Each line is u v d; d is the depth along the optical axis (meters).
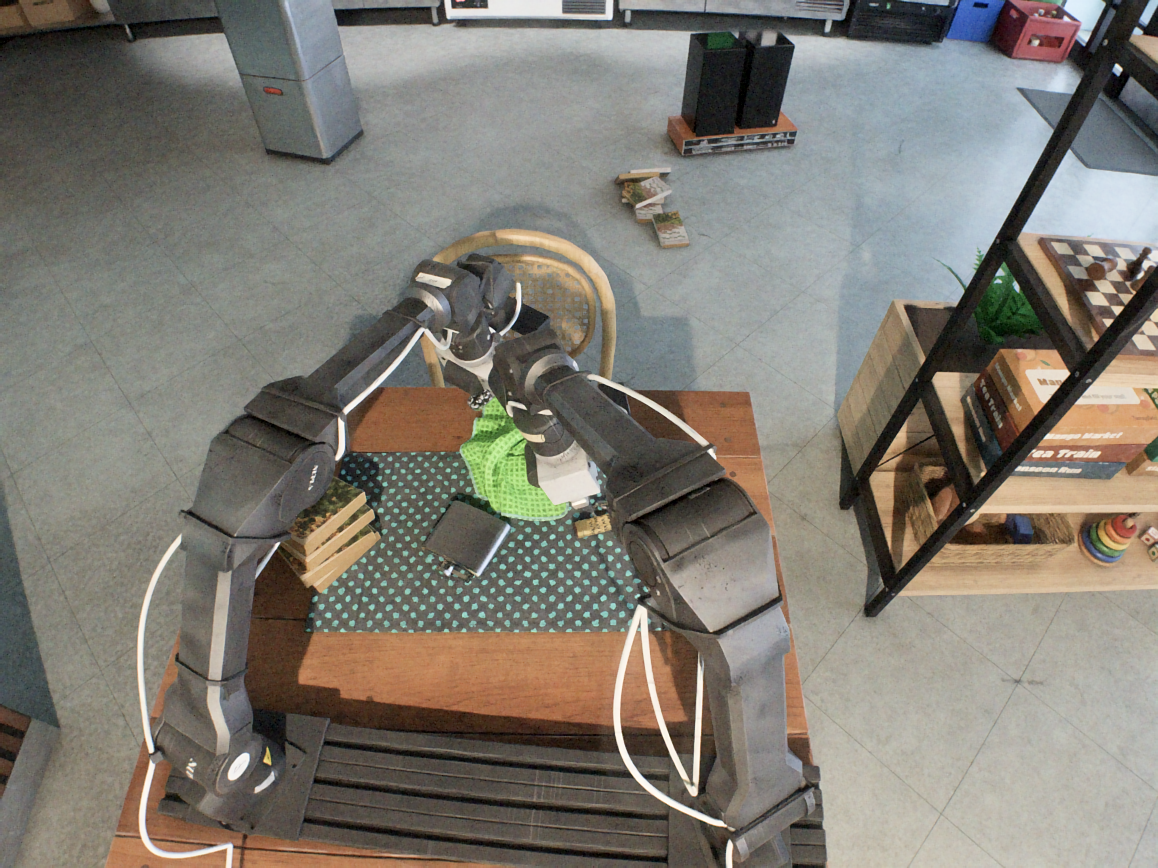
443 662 0.797
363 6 3.636
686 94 2.835
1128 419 1.099
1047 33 3.675
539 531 0.905
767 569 0.432
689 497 0.450
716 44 2.591
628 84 3.335
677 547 0.422
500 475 0.919
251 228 2.545
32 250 2.476
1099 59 0.824
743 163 2.882
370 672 0.786
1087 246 1.048
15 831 1.236
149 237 2.515
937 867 1.279
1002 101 3.411
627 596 0.850
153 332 2.185
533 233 1.127
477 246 1.133
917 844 1.307
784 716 0.476
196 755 0.544
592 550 0.889
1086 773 1.383
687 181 2.779
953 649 1.567
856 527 1.774
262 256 2.437
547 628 0.822
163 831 0.668
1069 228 2.680
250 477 0.505
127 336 2.173
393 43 3.644
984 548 1.419
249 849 0.664
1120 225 2.719
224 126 3.060
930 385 1.361
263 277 2.362
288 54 2.433
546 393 0.577
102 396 2.008
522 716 0.760
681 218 2.612
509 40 3.669
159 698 0.756
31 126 3.135
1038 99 3.450
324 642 0.807
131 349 2.136
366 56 3.535
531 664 0.798
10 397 2.001
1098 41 3.660
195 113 3.151
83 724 1.409
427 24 3.820
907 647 1.571
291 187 2.723
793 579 1.679
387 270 2.389
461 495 0.938
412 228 2.545
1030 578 1.511
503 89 3.279
